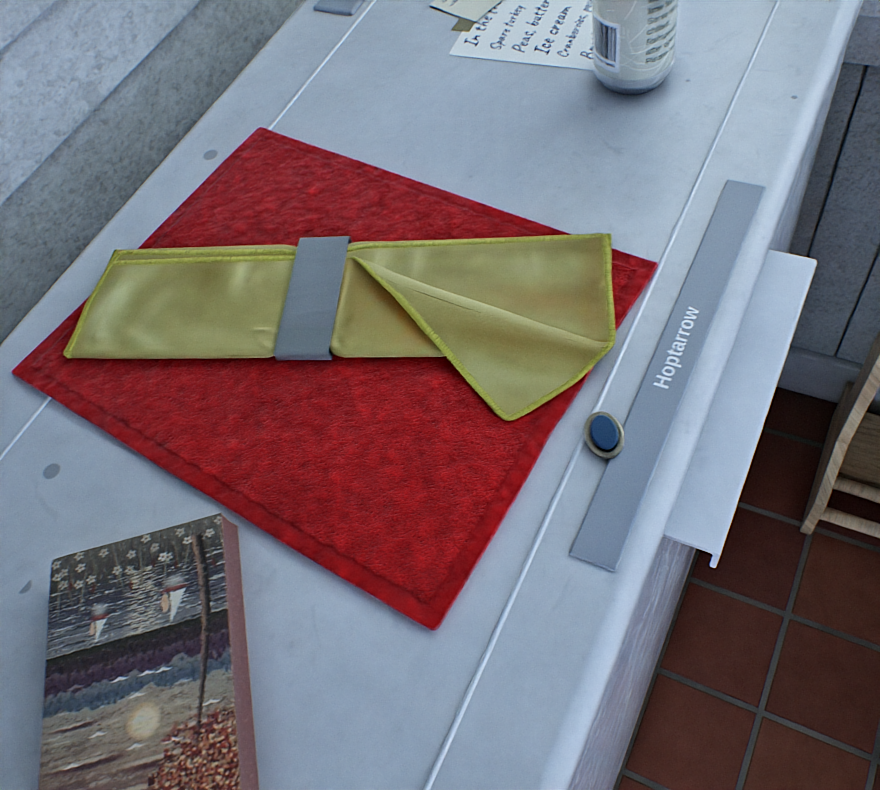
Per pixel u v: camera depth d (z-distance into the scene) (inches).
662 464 18.88
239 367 22.17
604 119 25.62
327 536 18.99
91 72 31.78
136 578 18.36
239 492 20.01
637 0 23.01
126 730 16.51
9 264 31.12
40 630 18.98
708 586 50.71
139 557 18.64
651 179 23.89
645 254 22.38
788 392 57.15
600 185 24.07
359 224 24.49
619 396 20.04
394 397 20.85
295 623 18.12
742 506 53.20
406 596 17.90
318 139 27.24
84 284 25.13
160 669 17.11
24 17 28.60
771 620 48.96
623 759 46.12
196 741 16.18
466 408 20.34
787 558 50.84
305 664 17.58
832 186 42.49
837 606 48.82
